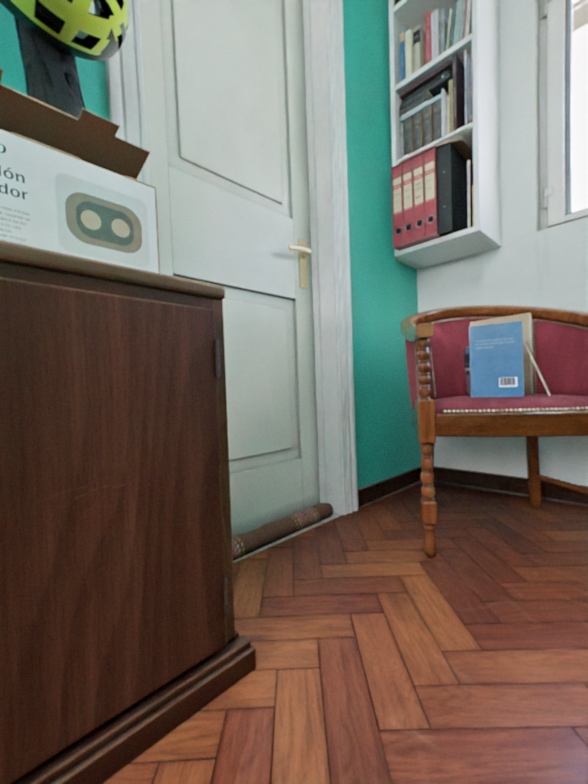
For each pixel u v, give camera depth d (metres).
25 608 0.453
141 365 0.554
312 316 1.532
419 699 0.612
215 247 1.204
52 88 0.720
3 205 0.552
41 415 0.466
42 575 0.465
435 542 1.087
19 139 0.568
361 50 1.621
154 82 1.072
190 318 0.613
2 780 0.439
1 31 0.744
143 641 0.551
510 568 1.020
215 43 1.228
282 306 1.430
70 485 0.487
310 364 1.518
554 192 1.584
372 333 1.653
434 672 0.665
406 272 1.881
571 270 1.510
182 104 1.139
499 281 1.690
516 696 0.613
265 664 0.696
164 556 0.575
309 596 0.913
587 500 1.491
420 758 0.518
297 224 1.478
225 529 0.677
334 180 1.463
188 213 1.138
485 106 1.534
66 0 0.657
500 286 1.688
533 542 1.177
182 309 0.603
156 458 0.568
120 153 0.713
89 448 0.503
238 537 1.156
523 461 1.648
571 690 0.623
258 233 1.334
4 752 0.440
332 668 0.681
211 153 1.208
